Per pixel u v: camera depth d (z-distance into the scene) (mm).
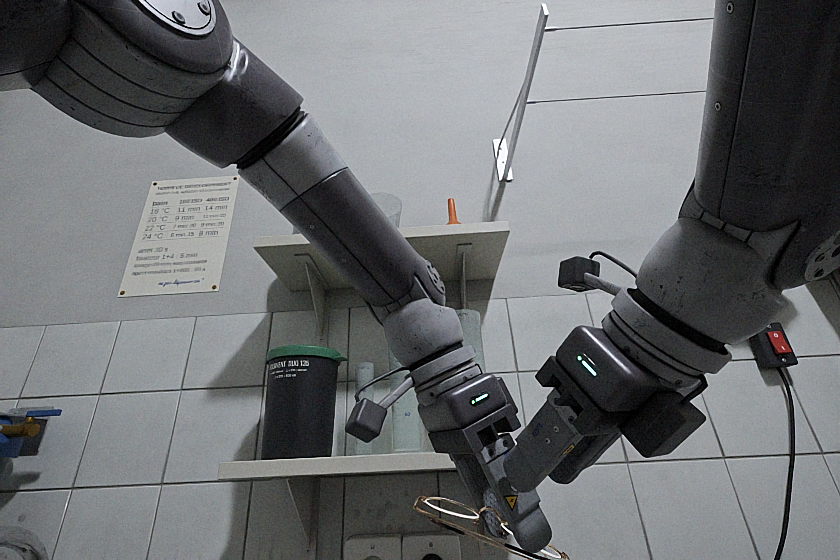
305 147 273
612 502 608
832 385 663
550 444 266
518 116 724
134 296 802
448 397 312
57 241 869
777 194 172
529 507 303
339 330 749
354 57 1081
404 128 960
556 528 597
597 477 623
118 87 199
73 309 796
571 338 248
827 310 718
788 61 138
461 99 992
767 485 607
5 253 863
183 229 864
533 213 838
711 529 587
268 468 486
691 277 209
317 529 607
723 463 623
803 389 663
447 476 635
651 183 855
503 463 301
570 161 892
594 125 933
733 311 202
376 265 327
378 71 1052
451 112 975
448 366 334
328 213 296
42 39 166
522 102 691
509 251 802
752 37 142
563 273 323
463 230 617
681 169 867
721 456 627
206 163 944
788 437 633
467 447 305
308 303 776
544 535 301
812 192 166
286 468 485
